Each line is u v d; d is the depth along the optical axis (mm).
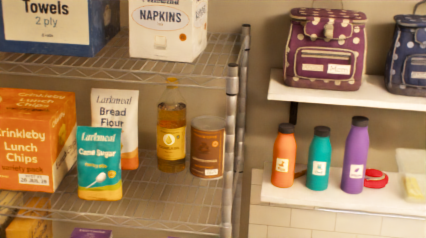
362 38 1746
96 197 1773
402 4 1870
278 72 1946
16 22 1629
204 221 2222
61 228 2307
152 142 2135
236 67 1520
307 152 2078
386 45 1919
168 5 1587
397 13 1881
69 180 2229
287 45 1780
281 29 1941
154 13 1603
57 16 1612
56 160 1819
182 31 1603
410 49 1724
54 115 1778
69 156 1942
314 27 1726
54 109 1817
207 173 1915
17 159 1790
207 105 2062
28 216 1747
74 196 2251
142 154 2156
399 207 1849
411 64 1728
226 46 1982
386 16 1888
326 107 2014
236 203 2122
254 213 2174
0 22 1634
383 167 2064
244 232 2218
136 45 1645
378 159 2057
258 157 2107
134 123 1922
